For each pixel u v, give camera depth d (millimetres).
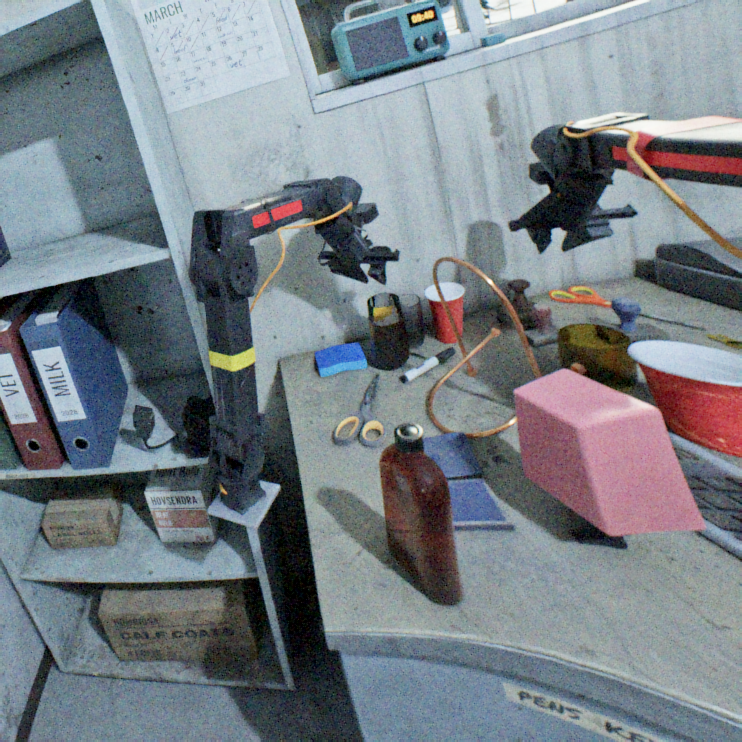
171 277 1077
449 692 434
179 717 914
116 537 1037
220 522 992
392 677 451
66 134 1079
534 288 850
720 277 663
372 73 910
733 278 652
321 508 609
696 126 400
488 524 472
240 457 637
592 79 746
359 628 431
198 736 872
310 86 915
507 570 432
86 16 792
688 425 496
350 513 579
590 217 578
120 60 696
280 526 1139
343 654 463
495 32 896
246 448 641
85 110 1055
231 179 1004
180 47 975
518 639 386
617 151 453
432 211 891
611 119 493
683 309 683
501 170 831
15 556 1023
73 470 892
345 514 581
